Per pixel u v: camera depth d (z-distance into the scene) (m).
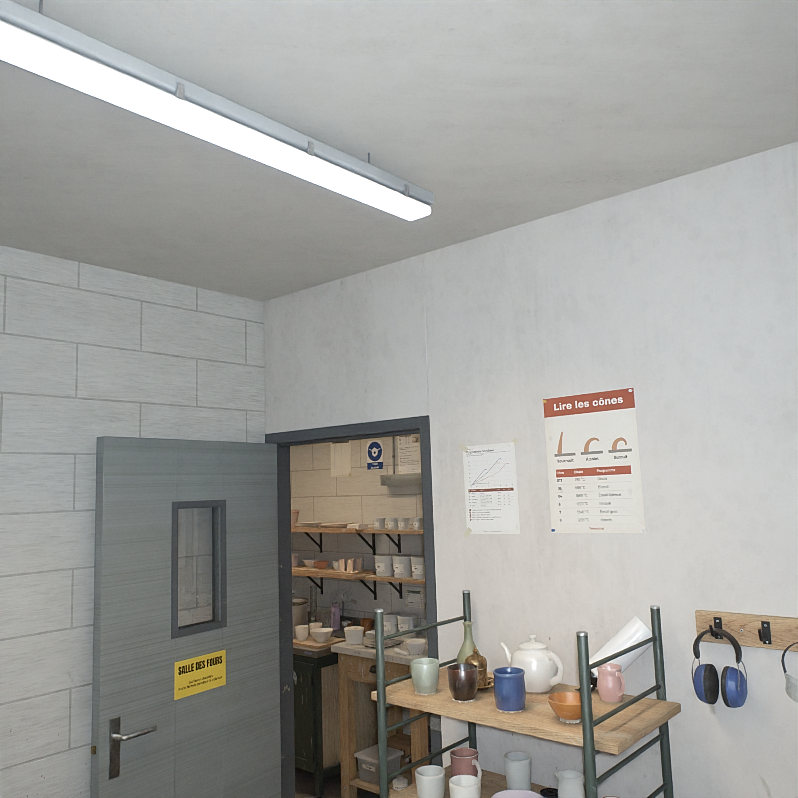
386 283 2.818
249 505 2.999
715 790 1.916
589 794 1.618
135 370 2.798
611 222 2.221
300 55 1.449
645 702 1.920
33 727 2.391
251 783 2.868
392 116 1.699
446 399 2.588
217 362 3.087
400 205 1.920
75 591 2.539
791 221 1.891
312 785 4.608
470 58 1.479
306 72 1.509
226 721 2.797
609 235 2.222
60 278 2.614
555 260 2.339
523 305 2.406
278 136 1.592
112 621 2.446
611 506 2.157
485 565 2.433
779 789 1.819
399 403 2.732
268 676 2.995
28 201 2.114
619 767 1.727
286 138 1.606
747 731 1.876
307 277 2.954
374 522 4.797
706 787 1.931
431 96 1.617
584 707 1.640
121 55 1.316
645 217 2.151
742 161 1.981
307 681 4.473
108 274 2.755
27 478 2.458
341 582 5.232
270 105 1.633
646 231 2.146
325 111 1.667
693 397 2.024
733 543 1.929
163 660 2.594
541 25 1.380
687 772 1.965
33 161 1.865
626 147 1.896
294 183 2.050
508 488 2.394
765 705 1.853
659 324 2.101
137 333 2.820
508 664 2.148
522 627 2.325
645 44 1.450
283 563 3.186
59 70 1.266
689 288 2.052
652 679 2.044
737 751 1.888
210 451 2.859
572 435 2.256
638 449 2.115
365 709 4.769
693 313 2.040
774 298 1.905
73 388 2.608
